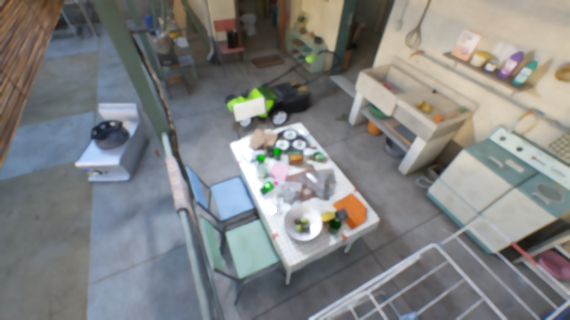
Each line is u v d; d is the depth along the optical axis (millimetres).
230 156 3101
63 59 4689
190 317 1907
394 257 2289
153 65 4093
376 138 3436
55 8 762
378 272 2191
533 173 2023
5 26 472
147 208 2549
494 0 2091
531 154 2070
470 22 2298
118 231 2366
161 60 3505
